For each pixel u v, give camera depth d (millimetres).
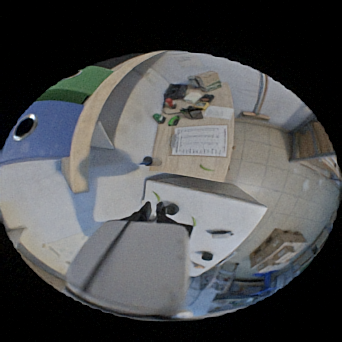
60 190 218
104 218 416
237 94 326
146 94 318
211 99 303
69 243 238
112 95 200
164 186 480
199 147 434
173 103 387
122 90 209
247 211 309
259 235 875
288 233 550
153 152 577
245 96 310
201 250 445
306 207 463
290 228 601
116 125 313
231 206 341
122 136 366
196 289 952
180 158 501
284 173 653
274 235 688
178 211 441
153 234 77
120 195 479
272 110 305
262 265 495
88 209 333
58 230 205
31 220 106
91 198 339
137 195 600
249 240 953
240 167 931
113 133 323
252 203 303
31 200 119
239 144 870
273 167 721
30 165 102
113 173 404
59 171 202
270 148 685
